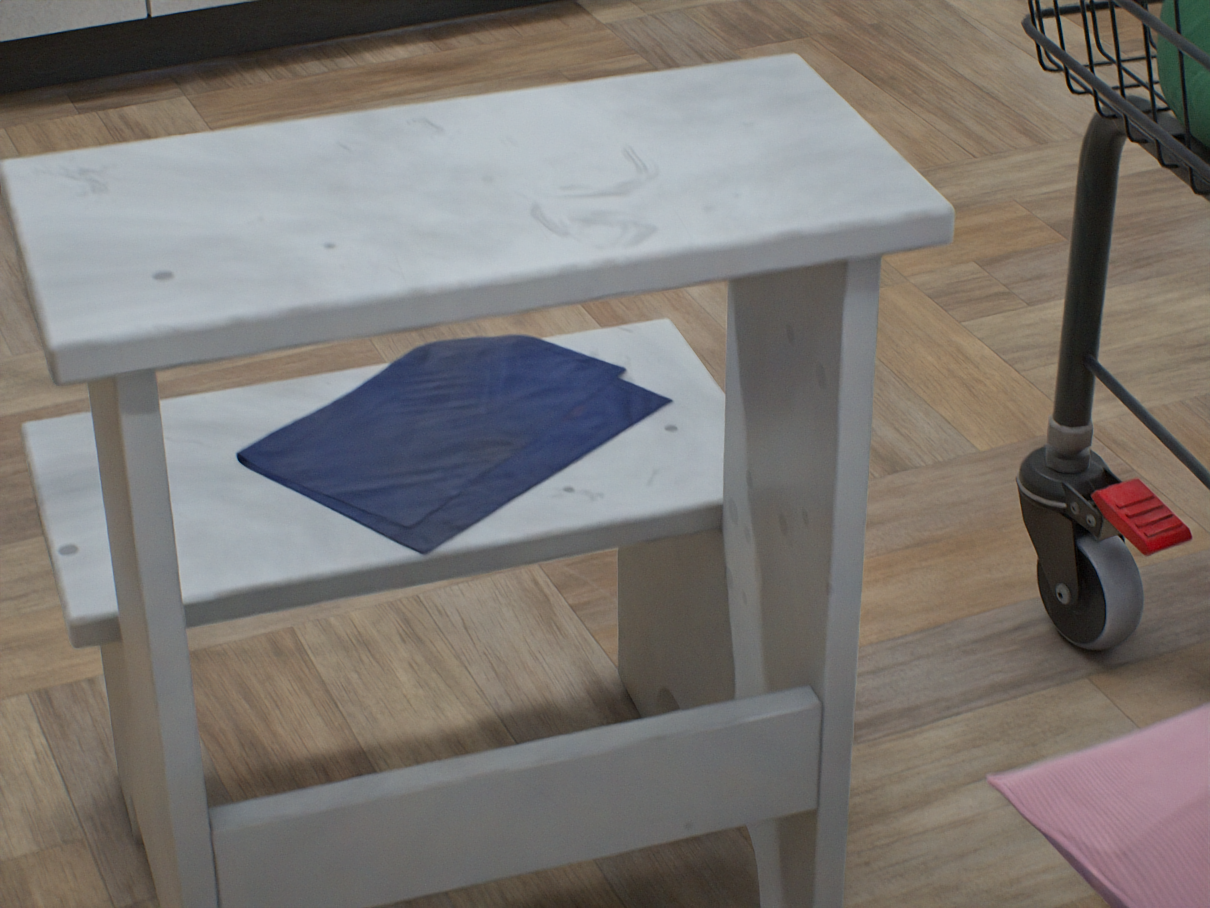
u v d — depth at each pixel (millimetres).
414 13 2594
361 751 1559
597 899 1440
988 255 2140
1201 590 1706
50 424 1418
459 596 1704
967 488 1819
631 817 1238
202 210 1088
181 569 1291
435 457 1381
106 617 1259
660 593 1493
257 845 1171
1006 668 1630
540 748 1210
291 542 1312
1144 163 2300
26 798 1521
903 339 2013
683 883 1452
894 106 2414
